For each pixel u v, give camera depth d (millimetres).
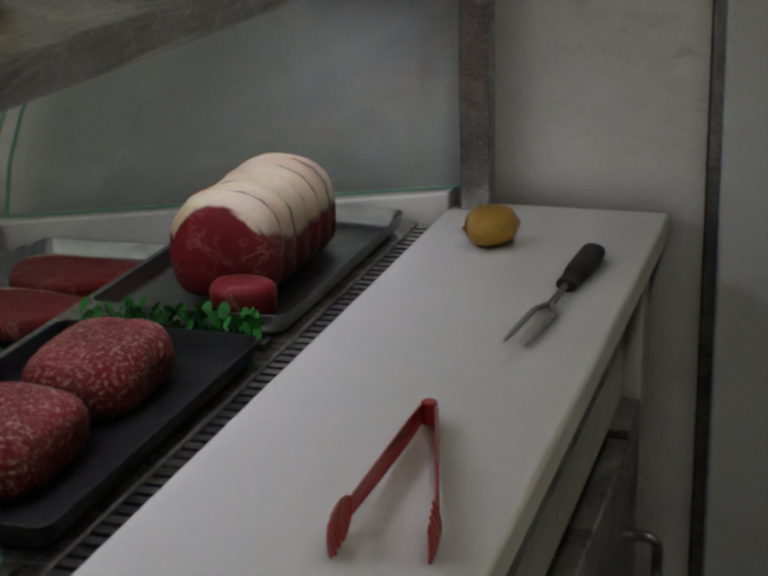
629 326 1686
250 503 1009
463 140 1686
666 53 1648
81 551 989
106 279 1661
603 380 1564
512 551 975
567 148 1713
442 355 1267
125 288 1470
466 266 1504
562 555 1379
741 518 1703
